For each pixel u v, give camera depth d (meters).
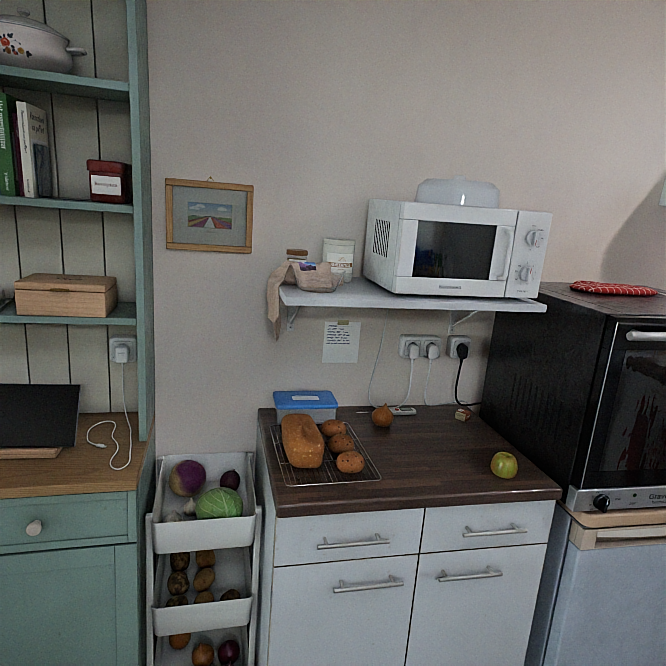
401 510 1.377
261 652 1.562
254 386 1.808
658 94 1.855
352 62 1.598
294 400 1.730
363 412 1.834
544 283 1.811
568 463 1.470
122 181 1.378
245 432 1.847
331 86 1.602
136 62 1.269
